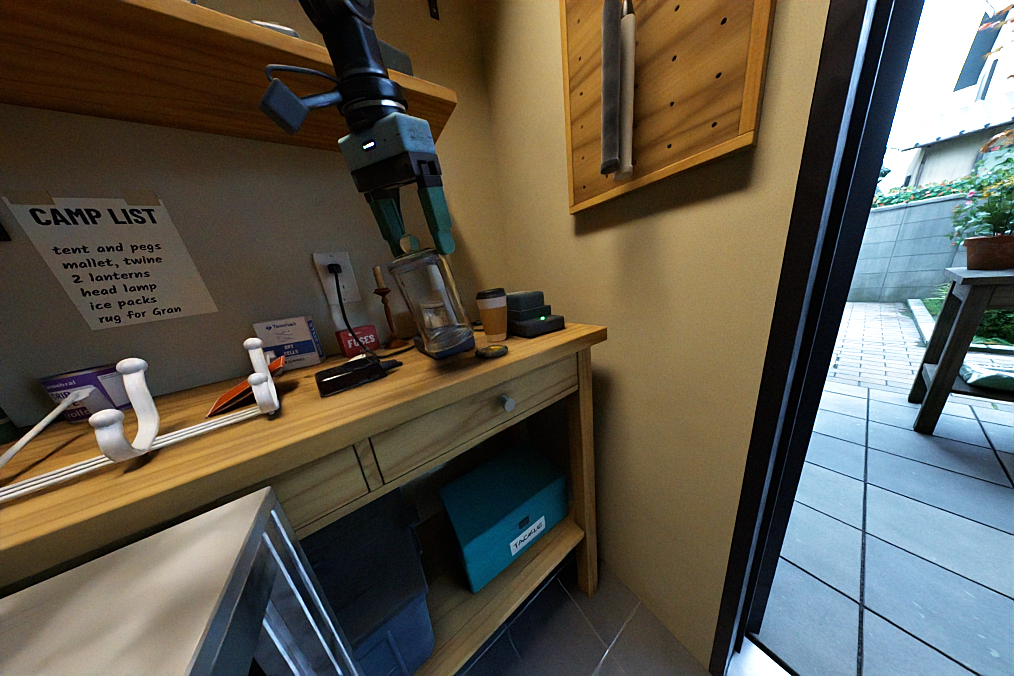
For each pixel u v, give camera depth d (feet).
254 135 1.448
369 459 0.976
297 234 1.673
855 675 1.747
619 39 1.060
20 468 0.803
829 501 2.912
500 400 1.294
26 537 0.517
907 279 9.886
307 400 1.053
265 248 1.595
